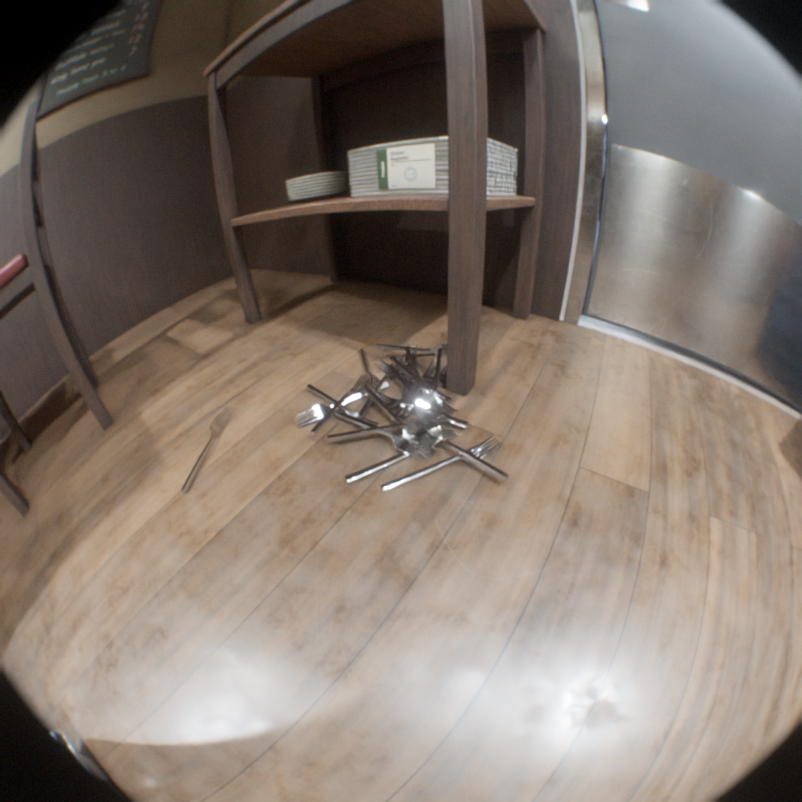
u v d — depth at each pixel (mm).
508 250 742
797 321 356
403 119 634
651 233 541
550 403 519
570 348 667
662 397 522
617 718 143
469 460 425
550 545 322
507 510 365
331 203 458
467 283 414
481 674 215
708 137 294
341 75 559
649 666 180
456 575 303
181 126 721
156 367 679
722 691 106
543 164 532
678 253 524
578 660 210
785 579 171
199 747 103
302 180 597
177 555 296
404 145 438
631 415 486
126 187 675
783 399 492
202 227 1111
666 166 417
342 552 326
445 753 148
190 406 539
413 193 490
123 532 302
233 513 358
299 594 282
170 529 324
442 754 147
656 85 285
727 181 332
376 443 460
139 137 581
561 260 680
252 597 271
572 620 247
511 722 169
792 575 167
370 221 905
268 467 423
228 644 221
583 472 401
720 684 116
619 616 238
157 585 255
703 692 121
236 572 293
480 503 375
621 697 162
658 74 257
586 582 279
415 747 154
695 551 273
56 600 158
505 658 226
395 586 295
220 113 431
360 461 434
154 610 227
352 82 598
